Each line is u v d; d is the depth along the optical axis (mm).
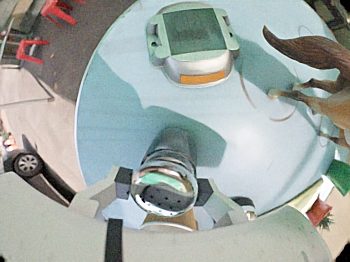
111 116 136
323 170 106
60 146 1143
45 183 1088
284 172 122
